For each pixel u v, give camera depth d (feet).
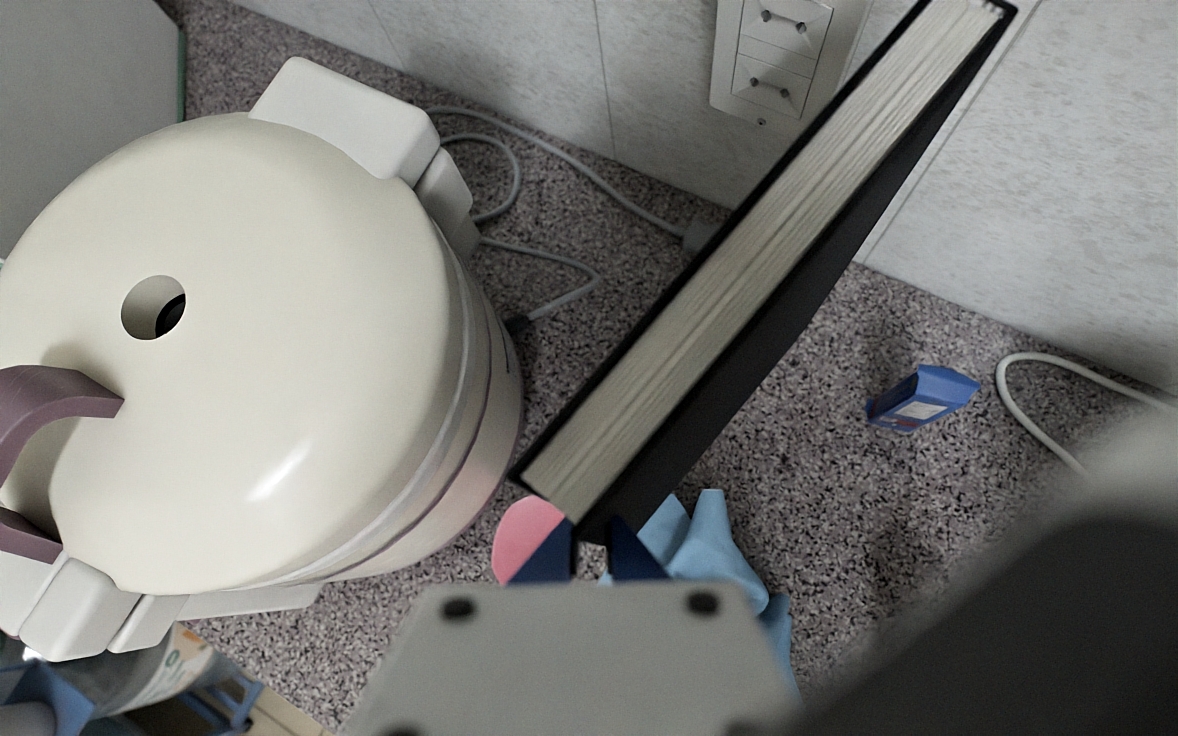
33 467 1.028
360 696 1.739
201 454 0.994
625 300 1.929
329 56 2.288
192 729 4.478
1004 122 1.211
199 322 1.036
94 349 1.048
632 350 0.624
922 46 0.679
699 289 0.633
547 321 1.942
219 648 1.816
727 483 1.763
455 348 1.161
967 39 0.679
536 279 1.981
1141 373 1.686
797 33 1.112
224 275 1.055
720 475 1.771
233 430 0.997
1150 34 0.951
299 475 1.002
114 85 1.973
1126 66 1.009
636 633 0.339
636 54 1.557
